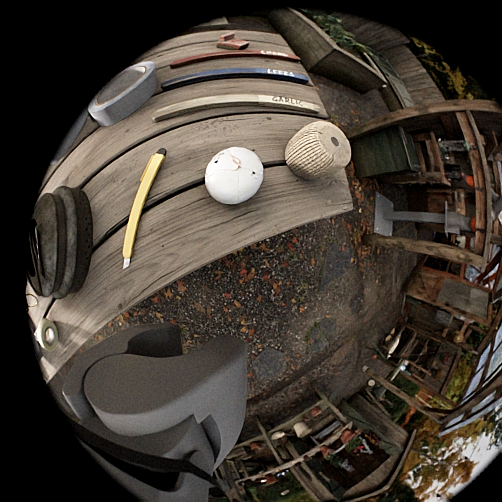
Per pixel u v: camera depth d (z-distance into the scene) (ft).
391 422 6.516
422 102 2.845
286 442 7.528
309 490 3.264
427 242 3.036
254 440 3.870
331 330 5.401
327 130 0.394
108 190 0.218
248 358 3.935
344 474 5.876
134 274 0.386
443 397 4.060
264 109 0.435
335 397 8.099
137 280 0.397
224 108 0.351
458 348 5.644
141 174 0.295
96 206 0.199
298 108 0.482
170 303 2.587
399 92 2.872
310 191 0.687
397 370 6.025
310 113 0.540
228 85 0.286
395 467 3.037
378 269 6.129
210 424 0.172
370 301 6.387
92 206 0.182
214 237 0.535
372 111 3.855
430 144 2.210
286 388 5.177
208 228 0.514
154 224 0.394
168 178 0.369
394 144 2.479
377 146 2.921
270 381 4.594
